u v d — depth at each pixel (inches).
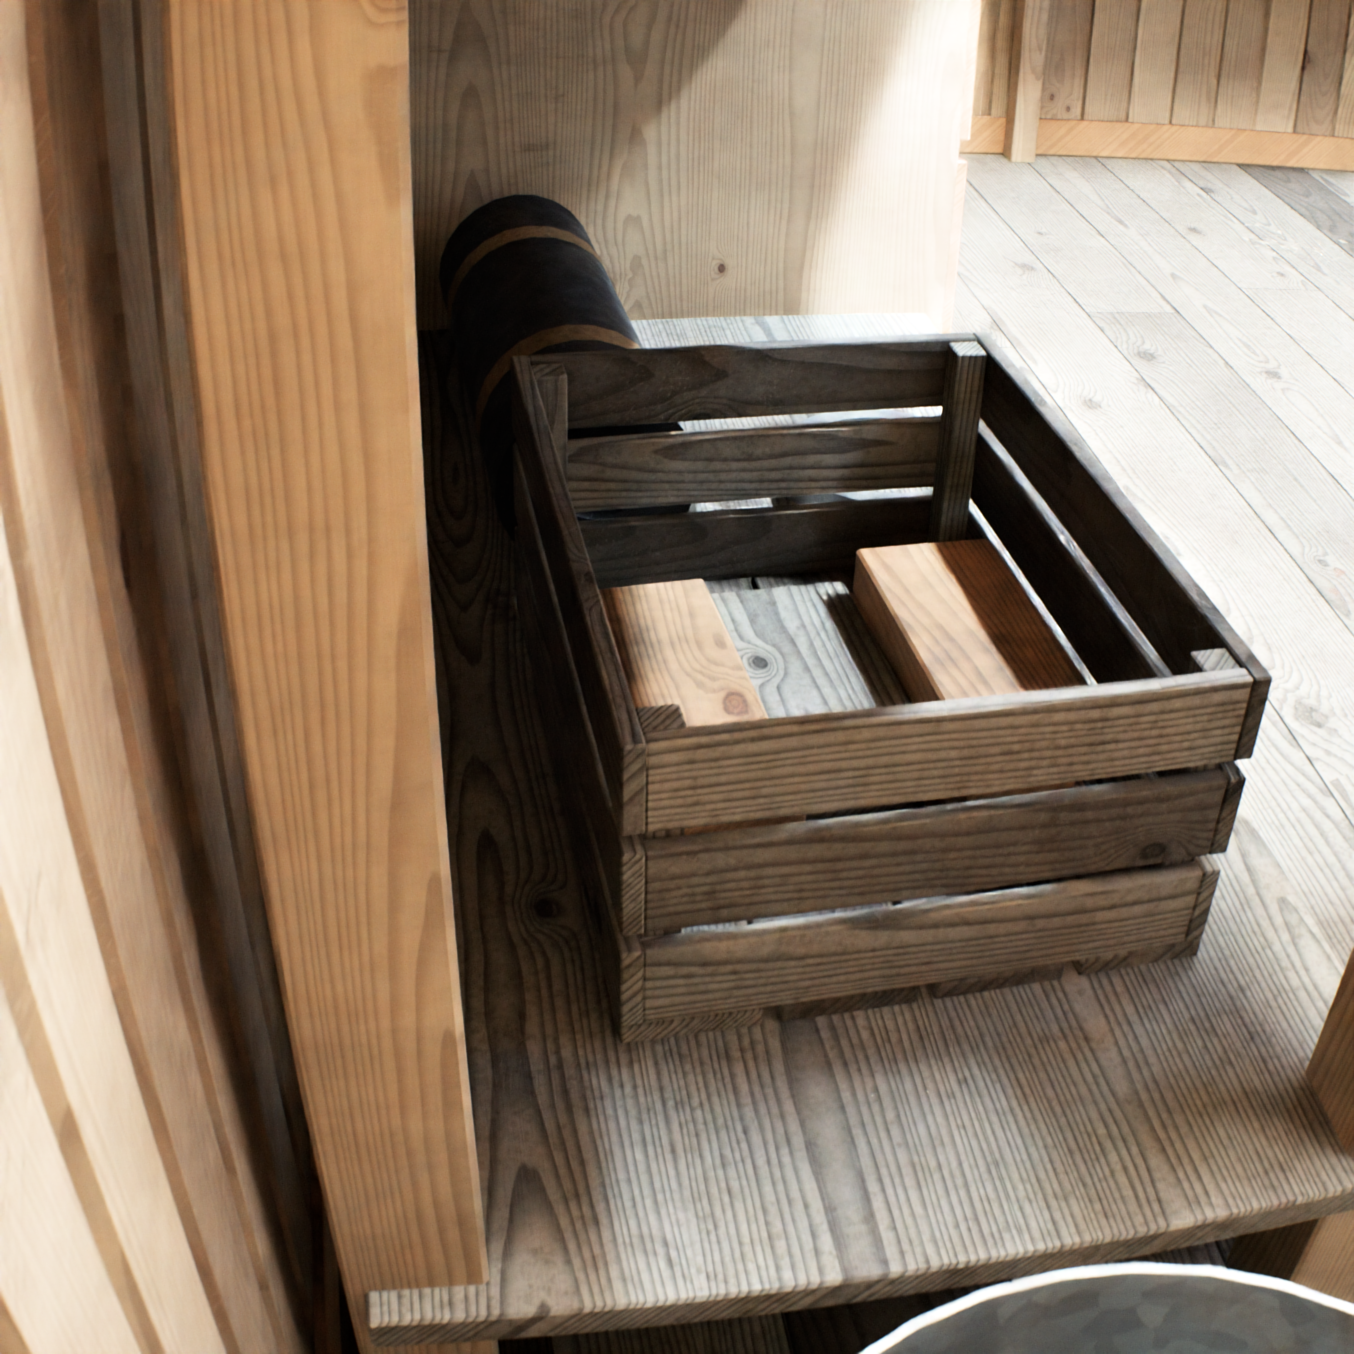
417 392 20.42
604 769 33.84
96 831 18.31
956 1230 31.73
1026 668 40.63
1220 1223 31.99
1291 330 88.61
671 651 42.25
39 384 16.50
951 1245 31.42
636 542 48.74
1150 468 73.92
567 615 37.52
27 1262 13.04
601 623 34.64
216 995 26.36
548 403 44.77
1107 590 41.40
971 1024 36.42
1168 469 73.94
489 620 48.86
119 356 21.78
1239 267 96.23
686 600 44.19
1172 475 73.48
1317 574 67.01
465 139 61.74
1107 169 110.63
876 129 64.11
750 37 61.25
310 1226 36.21
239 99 17.88
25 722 15.36
